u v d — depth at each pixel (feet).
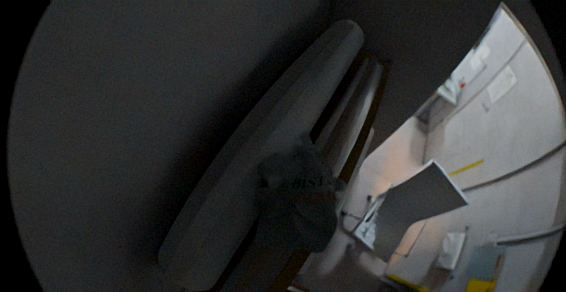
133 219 0.835
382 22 1.793
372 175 6.495
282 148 1.160
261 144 1.092
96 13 0.176
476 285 1.231
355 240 5.578
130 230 0.819
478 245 1.906
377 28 1.927
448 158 4.784
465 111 4.353
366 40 2.219
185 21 0.609
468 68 4.350
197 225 0.886
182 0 0.505
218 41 0.899
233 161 1.035
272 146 1.118
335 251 5.456
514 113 1.695
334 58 1.452
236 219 0.985
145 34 0.464
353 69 2.050
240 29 0.992
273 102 1.209
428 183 3.223
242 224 1.022
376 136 4.178
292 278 1.194
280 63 1.791
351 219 5.881
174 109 0.886
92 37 0.228
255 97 1.724
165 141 0.929
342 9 1.946
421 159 6.715
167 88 0.763
